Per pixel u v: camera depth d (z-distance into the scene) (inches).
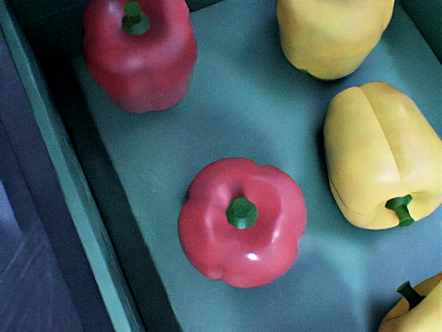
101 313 17.41
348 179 15.75
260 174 14.77
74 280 17.73
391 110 16.12
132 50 15.64
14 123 19.44
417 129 15.73
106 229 17.79
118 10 16.23
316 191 18.12
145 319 16.88
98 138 18.74
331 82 19.35
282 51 19.74
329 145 16.75
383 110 16.16
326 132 17.04
